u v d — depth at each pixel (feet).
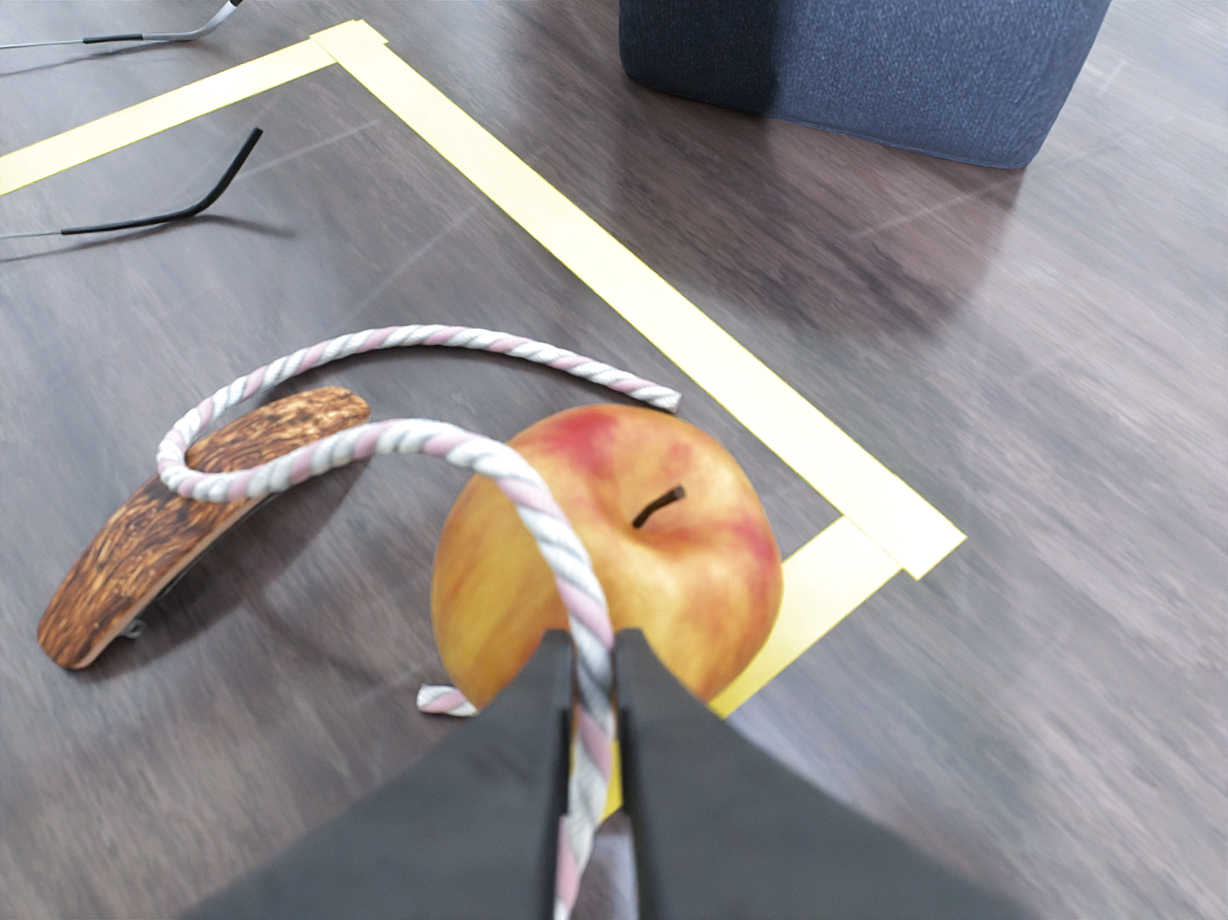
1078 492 0.885
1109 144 1.207
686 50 1.120
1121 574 0.835
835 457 0.897
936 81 1.037
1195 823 0.710
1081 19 0.967
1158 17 1.400
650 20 1.118
